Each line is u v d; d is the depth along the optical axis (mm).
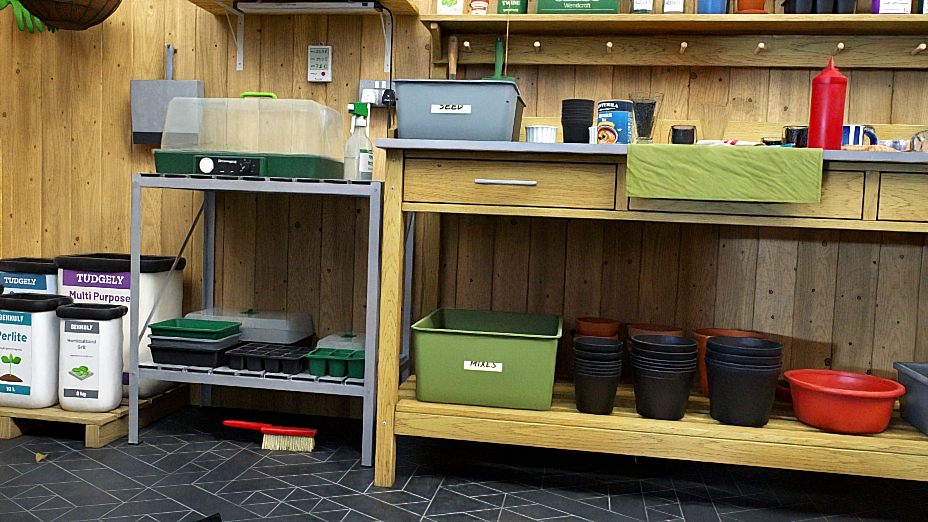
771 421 2067
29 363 2369
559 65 2555
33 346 2367
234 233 2775
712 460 1953
